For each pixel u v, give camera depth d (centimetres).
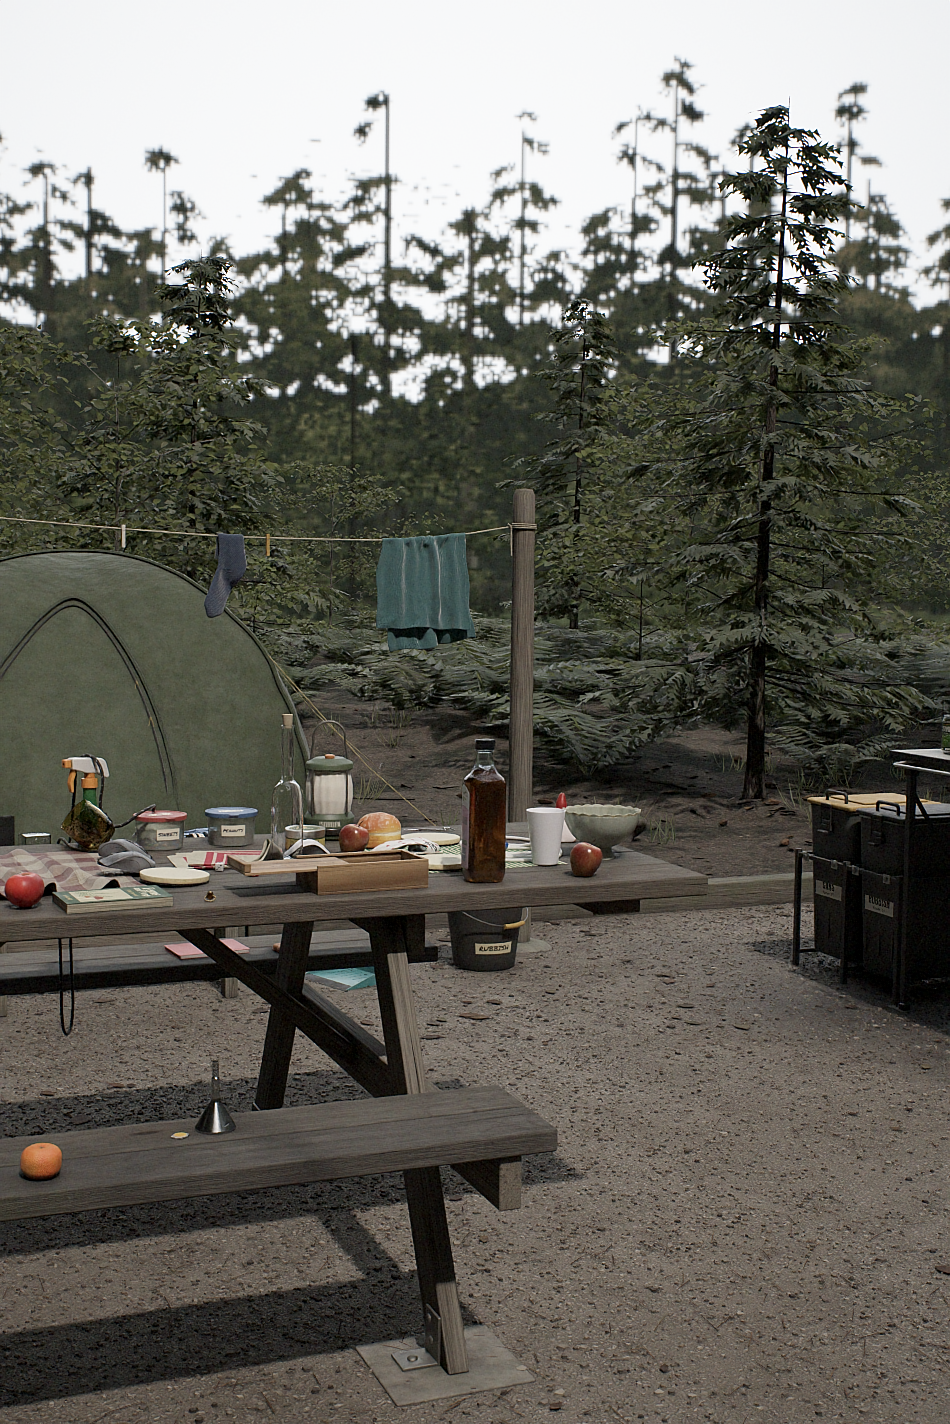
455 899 297.4
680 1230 337.6
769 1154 383.2
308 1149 253.3
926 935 517.3
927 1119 409.7
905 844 511.1
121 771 726.8
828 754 990.0
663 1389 270.9
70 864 320.0
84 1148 252.5
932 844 525.3
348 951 388.5
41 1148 240.1
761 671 946.5
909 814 509.0
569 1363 279.5
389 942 300.2
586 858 311.3
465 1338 287.4
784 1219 344.1
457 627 580.0
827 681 939.6
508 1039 476.9
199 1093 423.5
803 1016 505.0
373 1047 322.8
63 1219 339.5
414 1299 303.7
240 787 748.0
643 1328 293.0
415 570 574.0
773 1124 404.5
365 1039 328.3
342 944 395.8
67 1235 331.3
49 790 712.7
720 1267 319.5
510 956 562.6
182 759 743.7
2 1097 418.4
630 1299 304.7
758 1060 458.8
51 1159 238.4
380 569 570.2
